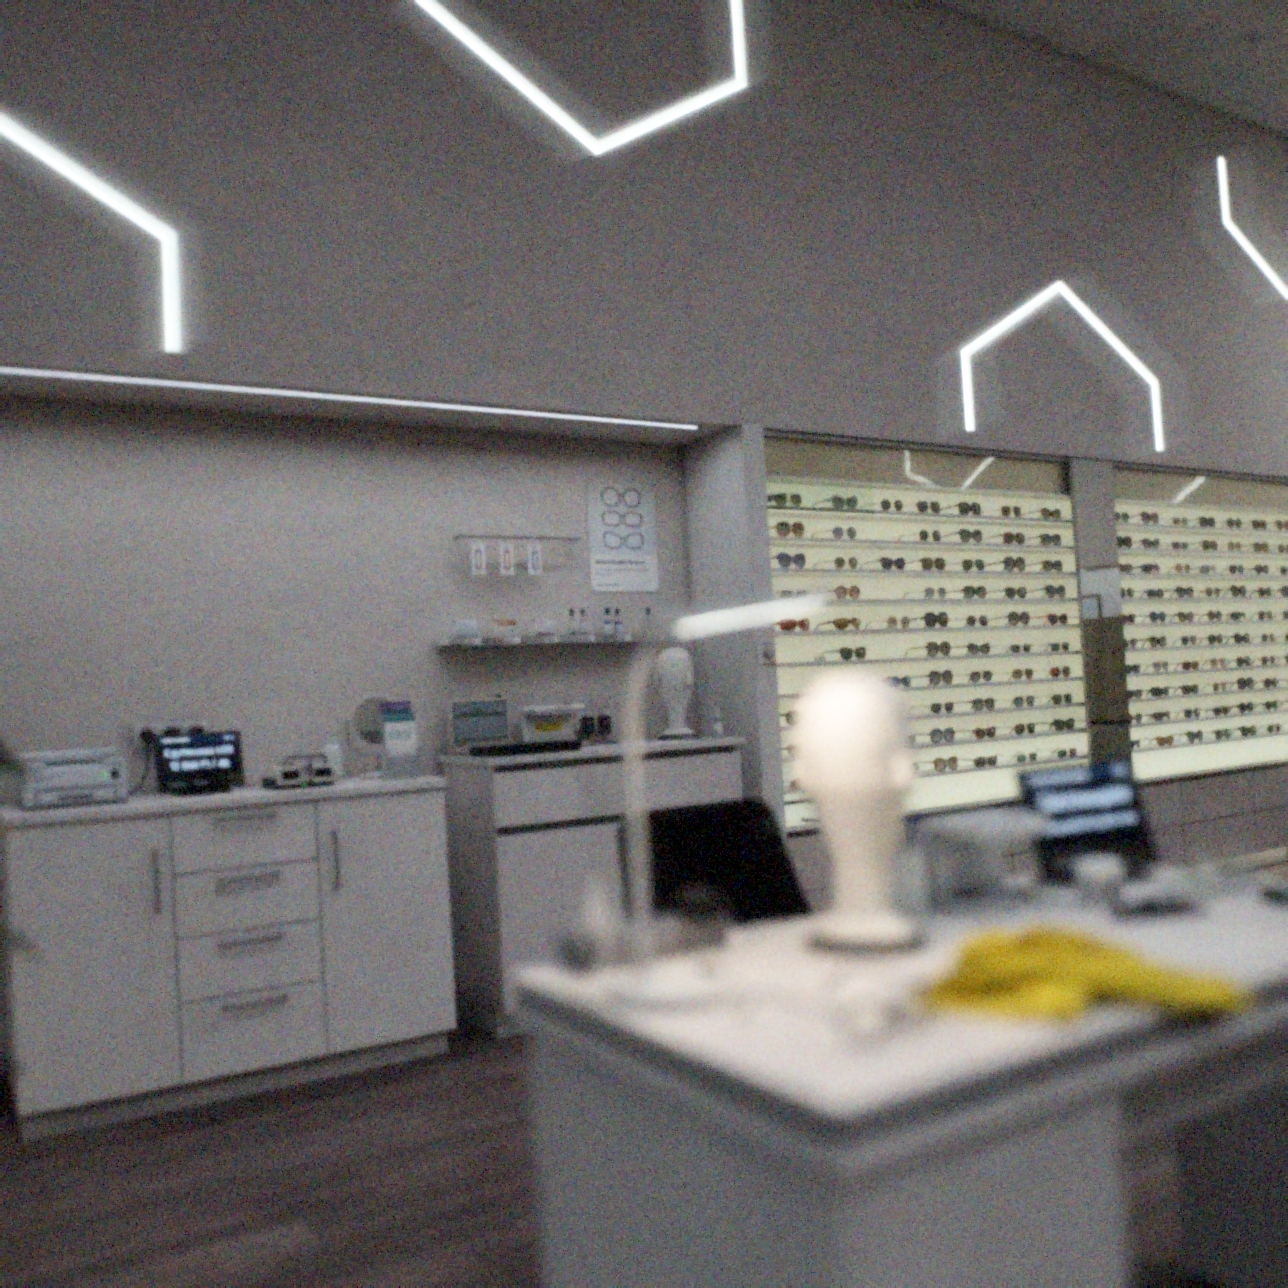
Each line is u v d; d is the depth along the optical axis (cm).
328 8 363.2
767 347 446.5
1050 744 547.1
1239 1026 117.8
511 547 419.6
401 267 371.1
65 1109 305.8
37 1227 248.2
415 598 406.1
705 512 455.6
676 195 428.5
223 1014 322.4
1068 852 177.6
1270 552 624.4
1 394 341.0
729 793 417.2
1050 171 540.6
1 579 339.8
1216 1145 198.7
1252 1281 193.5
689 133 433.3
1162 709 592.9
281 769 342.2
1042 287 532.4
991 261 515.5
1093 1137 108.3
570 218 404.5
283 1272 223.4
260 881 329.8
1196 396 589.8
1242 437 609.1
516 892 372.1
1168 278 583.6
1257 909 152.1
